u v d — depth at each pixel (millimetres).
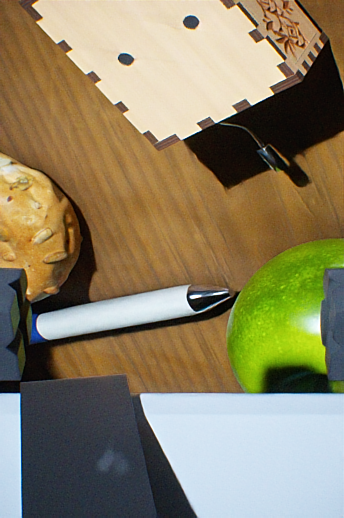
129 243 413
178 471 127
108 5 297
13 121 390
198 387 459
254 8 294
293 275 344
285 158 344
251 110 353
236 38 293
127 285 430
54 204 392
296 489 125
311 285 337
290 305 335
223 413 136
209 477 126
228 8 288
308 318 331
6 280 179
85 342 463
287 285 341
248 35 291
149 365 459
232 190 379
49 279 407
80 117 378
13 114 387
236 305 355
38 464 123
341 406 138
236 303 356
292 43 304
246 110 354
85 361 472
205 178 379
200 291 406
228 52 296
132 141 378
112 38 303
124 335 451
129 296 426
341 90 337
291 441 132
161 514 121
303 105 345
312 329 330
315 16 323
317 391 352
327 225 376
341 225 374
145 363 459
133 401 139
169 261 413
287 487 125
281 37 299
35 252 395
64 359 476
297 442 131
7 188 387
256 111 353
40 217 389
